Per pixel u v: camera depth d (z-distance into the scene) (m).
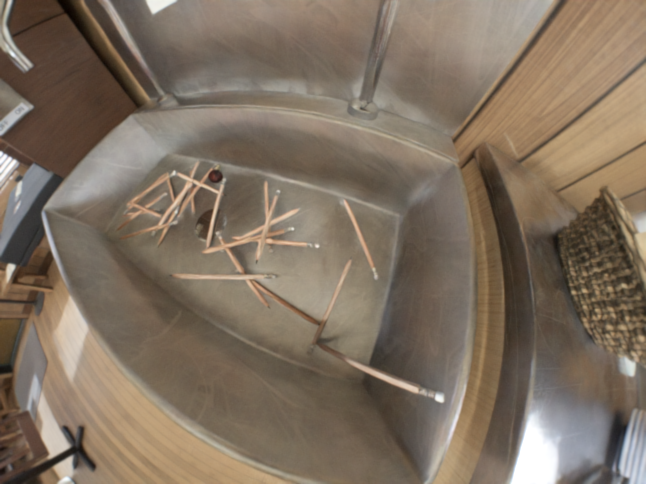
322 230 0.282
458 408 0.057
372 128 0.169
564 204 0.120
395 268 0.245
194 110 0.208
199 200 0.307
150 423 0.440
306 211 0.297
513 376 0.057
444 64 0.107
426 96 0.149
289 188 0.319
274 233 0.263
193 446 0.427
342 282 0.227
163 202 0.305
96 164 0.207
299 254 0.263
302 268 0.254
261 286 0.234
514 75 0.078
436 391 0.074
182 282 0.235
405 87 0.151
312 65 0.164
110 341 0.070
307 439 0.073
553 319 0.058
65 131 0.134
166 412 0.054
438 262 0.146
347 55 0.141
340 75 0.168
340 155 0.222
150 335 0.108
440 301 0.122
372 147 0.189
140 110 0.240
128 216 0.289
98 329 0.070
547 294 0.068
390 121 0.180
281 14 0.109
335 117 0.178
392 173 0.214
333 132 0.189
